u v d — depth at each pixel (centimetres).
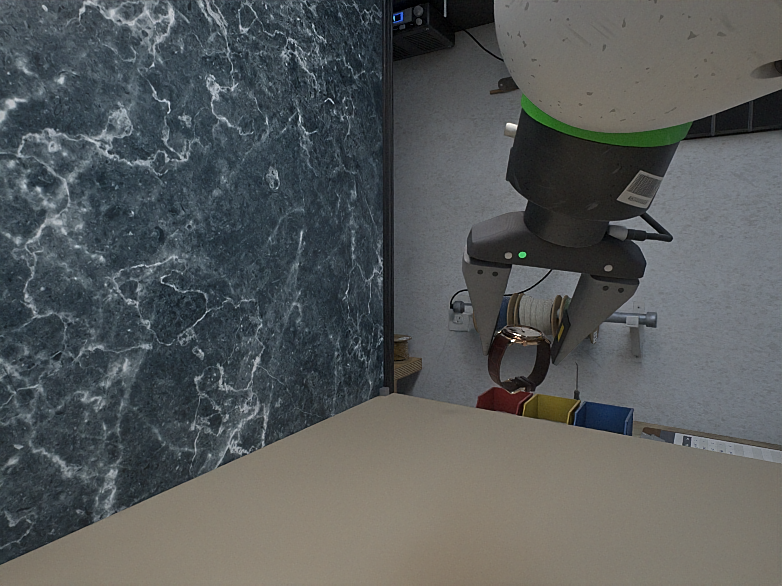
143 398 69.9
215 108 78.2
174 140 72.4
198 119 75.7
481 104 147.4
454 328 156.5
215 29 77.6
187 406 76.0
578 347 136.8
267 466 81.6
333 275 104.6
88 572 54.9
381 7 115.8
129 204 67.2
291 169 92.9
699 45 13.6
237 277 83.2
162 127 70.8
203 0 75.6
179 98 72.9
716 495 71.6
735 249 116.0
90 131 62.6
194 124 75.1
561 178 30.4
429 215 159.3
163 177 71.2
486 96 146.4
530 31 15.1
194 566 55.9
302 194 95.7
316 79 97.8
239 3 81.3
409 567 55.6
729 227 116.3
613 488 73.8
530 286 143.0
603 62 14.6
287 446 89.9
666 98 15.2
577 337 42.6
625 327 130.0
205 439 79.0
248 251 85.0
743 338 116.3
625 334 130.1
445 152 154.8
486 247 37.4
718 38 13.4
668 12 13.2
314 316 100.0
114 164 65.3
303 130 95.2
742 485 74.6
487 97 146.2
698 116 16.5
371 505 69.1
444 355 159.7
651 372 127.3
